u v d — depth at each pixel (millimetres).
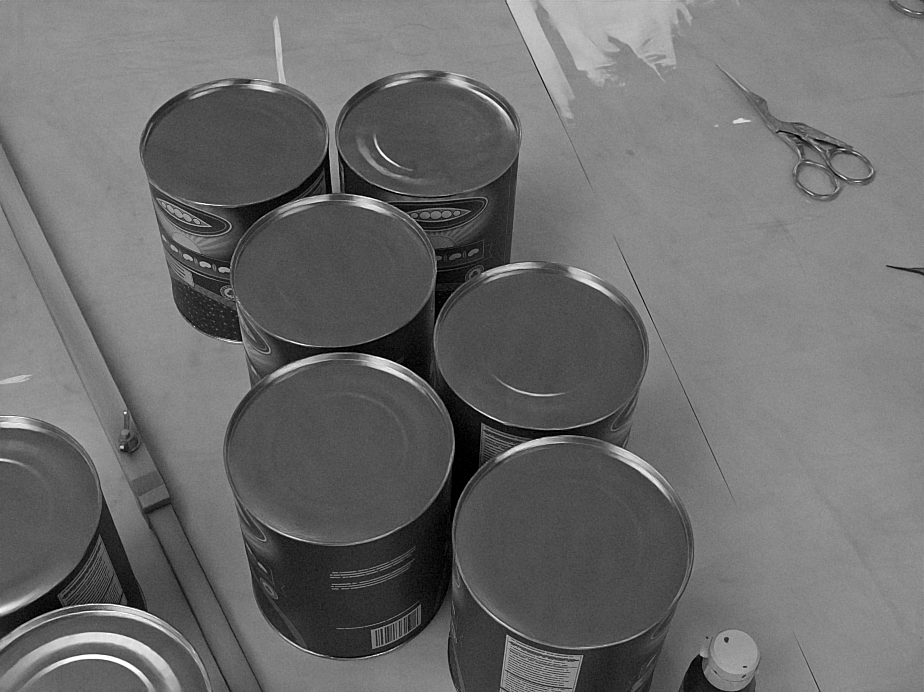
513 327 693
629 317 699
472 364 676
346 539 607
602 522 616
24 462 630
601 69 1038
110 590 640
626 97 1016
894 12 1098
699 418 815
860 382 838
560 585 594
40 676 559
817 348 856
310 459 635
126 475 755
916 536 765
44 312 861
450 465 630
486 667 628
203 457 790
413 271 716
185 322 858
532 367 675
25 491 620
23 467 628
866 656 714
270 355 701
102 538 618
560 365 677
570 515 618
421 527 627
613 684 616
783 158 975
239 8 1079
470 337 687
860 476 791
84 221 916
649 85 1026
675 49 1057
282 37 1055
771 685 702
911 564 752
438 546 667
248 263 717
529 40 1057
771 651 714
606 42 1060
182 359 838
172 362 836
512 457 639
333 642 689
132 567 740
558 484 630
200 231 764
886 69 1047
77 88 1009
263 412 652
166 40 1049
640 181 955
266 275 712
